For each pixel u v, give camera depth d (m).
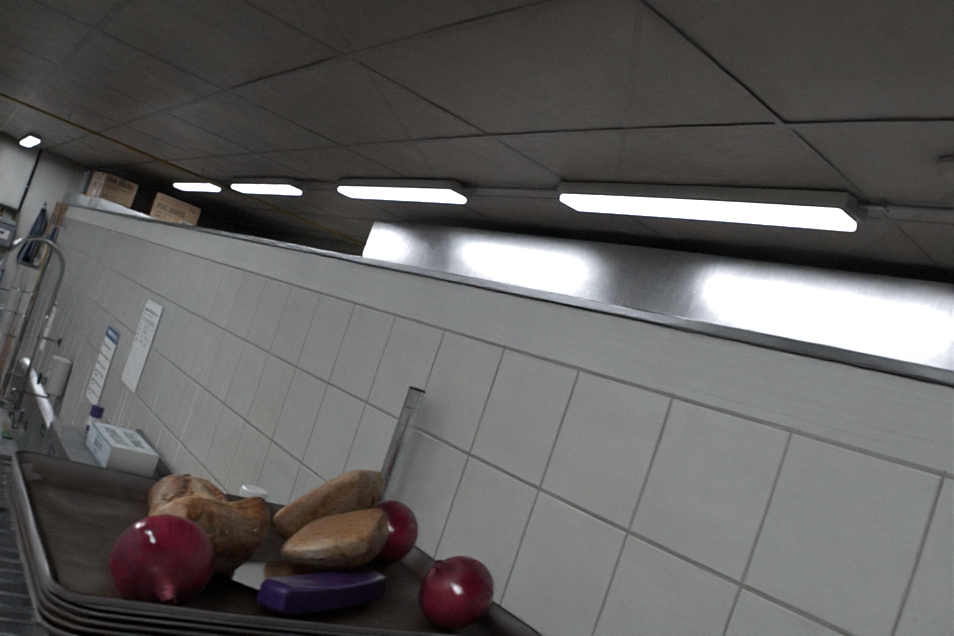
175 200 8.311
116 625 0.510
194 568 0.557
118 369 2.646
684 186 2.632
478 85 2.388
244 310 1.889
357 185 4.513
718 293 3.068
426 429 1.192
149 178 8.758
